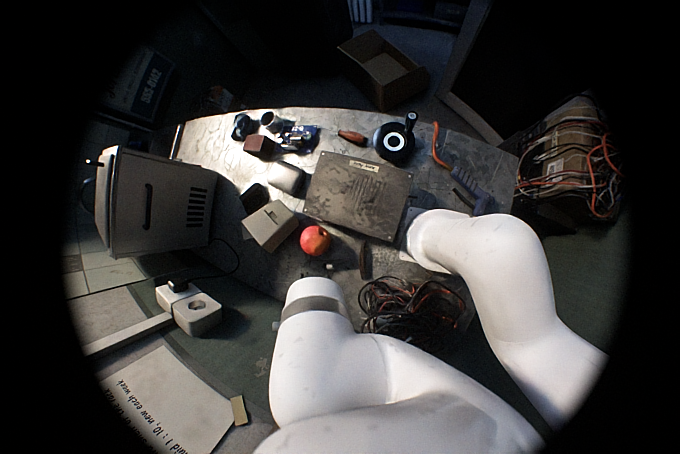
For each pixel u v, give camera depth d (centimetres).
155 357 14.6
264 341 29.2
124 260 28.8
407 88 92.4
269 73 126.2
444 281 35.9
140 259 33.5
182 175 33.0
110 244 19.1
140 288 24.8
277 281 45.1
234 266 48.5
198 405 12.3
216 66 91.3
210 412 12.3
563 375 5.1
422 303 33.8
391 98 97.0
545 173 35.7
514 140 50.7
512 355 9.4
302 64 101.4
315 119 38.5
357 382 8.1
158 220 29.6
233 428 11.9
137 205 23.4
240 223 46.2
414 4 76.6
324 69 105.5
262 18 56.2
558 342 7.0
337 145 38.0
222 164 46.3
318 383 7.5
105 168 16.6
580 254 33.1
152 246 29.0
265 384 20.1
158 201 28.4
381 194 30.7
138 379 10.3
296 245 42.7
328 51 85.5
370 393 8.0
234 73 111.3
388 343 11.3
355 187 31.6
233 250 47.2
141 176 22.6
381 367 9.4
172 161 28.9
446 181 33.7
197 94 90.8
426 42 92.5
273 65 122.0
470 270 12.1
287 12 53.6
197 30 57.8
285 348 9.7
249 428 12.7
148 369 12.4
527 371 7.6
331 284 19.5
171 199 31.9
